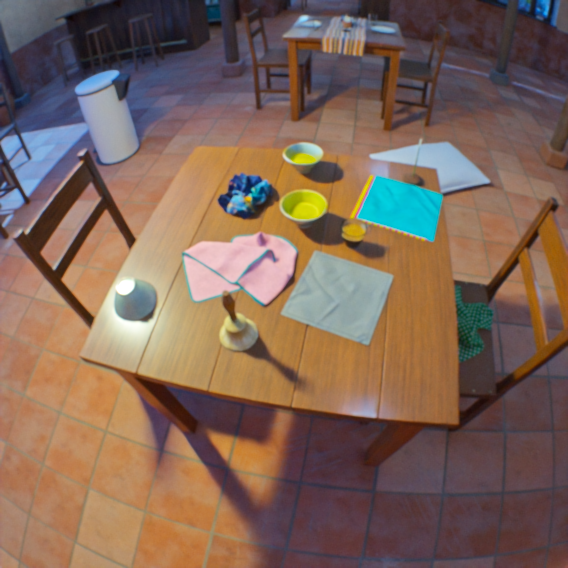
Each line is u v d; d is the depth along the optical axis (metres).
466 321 1.071
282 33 4.616
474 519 1.087
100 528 1.095
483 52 4.400
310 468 1.283
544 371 1.440
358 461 1.289
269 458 1.312
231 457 1.318
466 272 1.816
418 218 0.993
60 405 1.425
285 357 0.761
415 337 0.775
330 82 3.294
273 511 1.181
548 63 4.084
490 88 3.436
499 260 1.859
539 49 3.958
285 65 2.548
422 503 1.161
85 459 1.279
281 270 0.876
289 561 1.054
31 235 0.878
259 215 1.018
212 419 1.412
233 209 1.005
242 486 1.244
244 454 1.323
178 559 1.047
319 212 0.963
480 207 2.125
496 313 1.658
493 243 1.937
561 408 1.314
